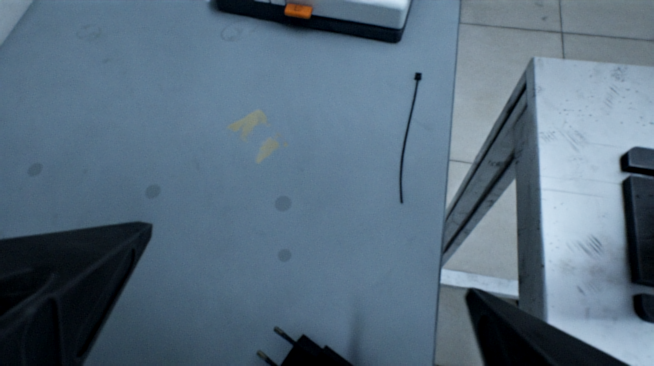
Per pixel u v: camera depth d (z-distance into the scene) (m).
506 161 0.464
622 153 0.315
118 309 0.306
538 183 0.310
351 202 0.332
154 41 0.428
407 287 0.299
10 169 0.368
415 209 0.325
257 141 0.364
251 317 0.297
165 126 0.378
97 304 0.092
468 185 0.546
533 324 0.109
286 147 0.359
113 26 0.442
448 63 0.389
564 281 0.276
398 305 0.294
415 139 0.354
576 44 1.465
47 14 0.457
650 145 0.316
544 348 0.095
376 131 0.360
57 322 0.074
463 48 1.492
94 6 0.458
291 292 0.303
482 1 1.590
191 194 0.345
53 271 0.078
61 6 0.462
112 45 0.429
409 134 0.357
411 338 0.283
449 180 1.261
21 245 0.086
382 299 0.296
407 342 0.282
